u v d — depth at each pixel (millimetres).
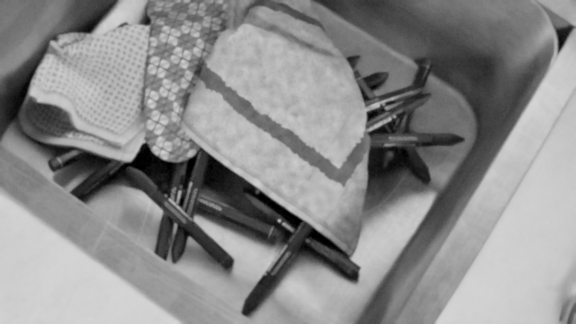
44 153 896
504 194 730
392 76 955
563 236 723
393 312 708
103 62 888
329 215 866
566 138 755
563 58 780
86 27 934
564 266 714
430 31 912
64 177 888
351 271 865
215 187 896
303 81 889
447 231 724
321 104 888
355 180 878
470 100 946
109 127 881
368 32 968
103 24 951
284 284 866
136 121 879
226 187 897
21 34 827
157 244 857
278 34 887
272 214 880
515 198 732
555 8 798
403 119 908
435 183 915
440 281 699
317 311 859
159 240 857
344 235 872
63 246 690
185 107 888
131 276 683
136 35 890
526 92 816
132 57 886
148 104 863
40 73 864
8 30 803
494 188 731
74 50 879
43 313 670
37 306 671
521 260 713
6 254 684
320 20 955
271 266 856
